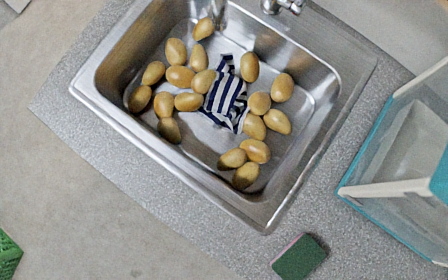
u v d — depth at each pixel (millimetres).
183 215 682
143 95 845
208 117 886
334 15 760
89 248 1532
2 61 1680
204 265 1534
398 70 739
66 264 1515
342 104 720
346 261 670
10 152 1597
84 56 732
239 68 909
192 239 674
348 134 713
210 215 683
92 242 1538
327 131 710
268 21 748
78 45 736
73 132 704
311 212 686
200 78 845
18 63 1678
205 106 873
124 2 755
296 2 684
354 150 708
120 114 709
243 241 675
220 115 878
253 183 863
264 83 904
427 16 554
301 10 686
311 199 690
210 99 873
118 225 1555
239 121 844
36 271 1501
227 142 878
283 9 754
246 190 860
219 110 868
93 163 694
